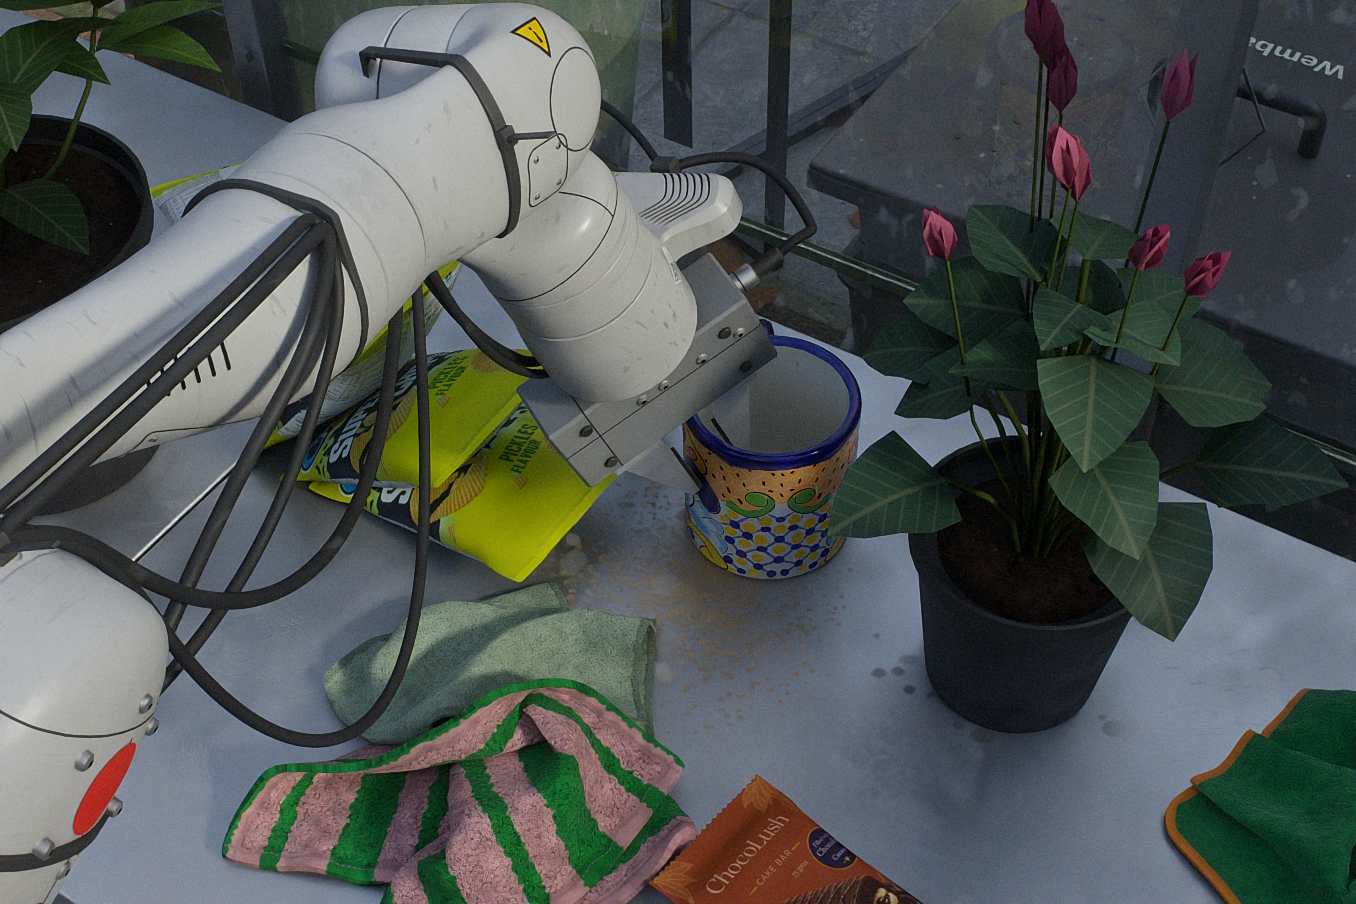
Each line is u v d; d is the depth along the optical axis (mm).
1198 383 764
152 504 1014
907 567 973
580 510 956
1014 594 838
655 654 937
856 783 882
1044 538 851
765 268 835
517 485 958
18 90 815
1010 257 765
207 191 572
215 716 916
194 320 494
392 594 967
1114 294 765
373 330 584
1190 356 769
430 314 961
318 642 946
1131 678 921
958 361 755
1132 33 1450
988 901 838
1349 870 830
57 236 856
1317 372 1209
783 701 916
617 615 921
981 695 877
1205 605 952
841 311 2342
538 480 960
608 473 862
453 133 611
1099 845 856
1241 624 943
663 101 2394
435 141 605
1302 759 859
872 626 947
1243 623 943
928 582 836
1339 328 1214
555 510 952
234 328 502
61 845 440
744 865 823
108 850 864
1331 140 1352
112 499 1017
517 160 636
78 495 1003
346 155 583
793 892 813
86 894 848
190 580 516
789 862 823
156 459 1037
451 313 749
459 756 844
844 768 888
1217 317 1227
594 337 761
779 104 2198
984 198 1313
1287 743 884
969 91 1401
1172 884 841
